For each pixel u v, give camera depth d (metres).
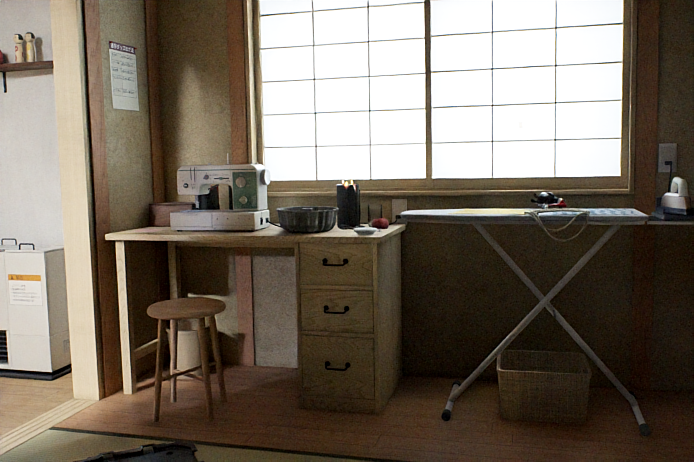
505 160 3.054
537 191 2.970
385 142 3.223
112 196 3.049
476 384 3.072
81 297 2.924
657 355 2.928
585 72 2.930
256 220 2.904
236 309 3.427
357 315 2.705
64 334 3.366
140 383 3.181
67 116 2.853
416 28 3.132
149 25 3.312
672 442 2.399
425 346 3.192
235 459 2.339
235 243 3.314
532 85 2.992
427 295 3.165
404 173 3.214
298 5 3.266
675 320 2.895
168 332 3.211
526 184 3.016
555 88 2.953
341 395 2.756
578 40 2.924
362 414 2.735
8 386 3.171
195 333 3.198
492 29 2.997
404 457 2.328
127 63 3.152
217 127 3.356
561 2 2.927
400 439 2.480
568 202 2.962
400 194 3.129
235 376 3.260
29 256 3.242
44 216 3.670
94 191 2.907
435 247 3.133
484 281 3.090
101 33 2.962
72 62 2.821
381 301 2.742
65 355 3.374
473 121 3.073
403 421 2.652
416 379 3.161
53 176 3.630
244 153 3.323
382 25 3.171
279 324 3.374
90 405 2.897
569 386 2.569
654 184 2.856
